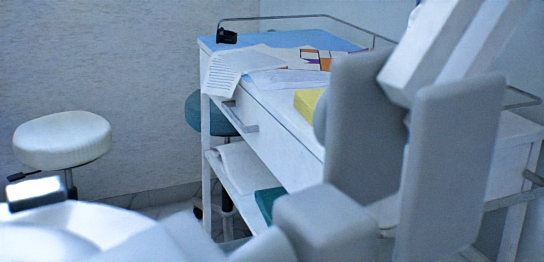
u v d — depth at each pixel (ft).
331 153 0.603
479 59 0.627
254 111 3.553
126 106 7.087
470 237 0.586
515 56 3.269
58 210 0.573
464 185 0.543
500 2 0.636
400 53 0.584
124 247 0.449
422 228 0.519
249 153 4.910
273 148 3.278
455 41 0.587
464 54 0.632
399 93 0.572
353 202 0.563
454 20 0.574
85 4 6.434
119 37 6.744
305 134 2.790
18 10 6.136
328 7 5.512
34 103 6.556
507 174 3.018
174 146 7.597
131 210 7.610
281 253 0.502
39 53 6.390
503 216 3.496
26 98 6.496
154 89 7.180
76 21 6.454
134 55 6.906
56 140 5.501
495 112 0.535
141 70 7.013
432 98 0.465
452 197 0.536
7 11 6.089
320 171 2.667
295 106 3.136
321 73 3.860
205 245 0.463
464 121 0.505
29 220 0.559
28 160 5.367
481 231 3.706
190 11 7.039
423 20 0.587
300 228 0.524
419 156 0.484
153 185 7.657
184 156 7.721
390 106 0.629
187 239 0.473
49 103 6.635
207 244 0.464
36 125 5.870
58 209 0.577
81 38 6.545
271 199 4.197
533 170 3.098
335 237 0.503
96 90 6.840
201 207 7.199
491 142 0.549
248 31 7.506
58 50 6.474
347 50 4.592
